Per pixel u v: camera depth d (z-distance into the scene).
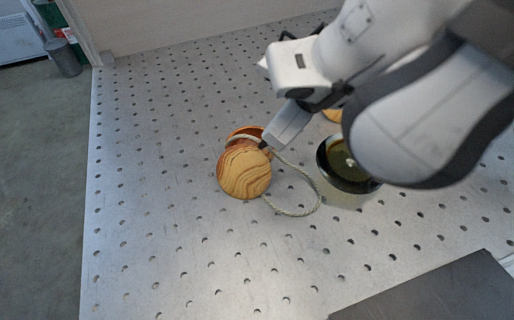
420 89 0.165
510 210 0.506
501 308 0.385
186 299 0.447
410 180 0.192
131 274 0.480
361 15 0.236
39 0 2.445
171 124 0.733
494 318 0.378
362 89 0.200
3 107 2.408
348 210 0.530
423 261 0.459
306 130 0.681
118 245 0.518
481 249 0.439
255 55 0.934
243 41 1.005
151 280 0.471
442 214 0.511
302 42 0.307
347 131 0.214
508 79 0.138
